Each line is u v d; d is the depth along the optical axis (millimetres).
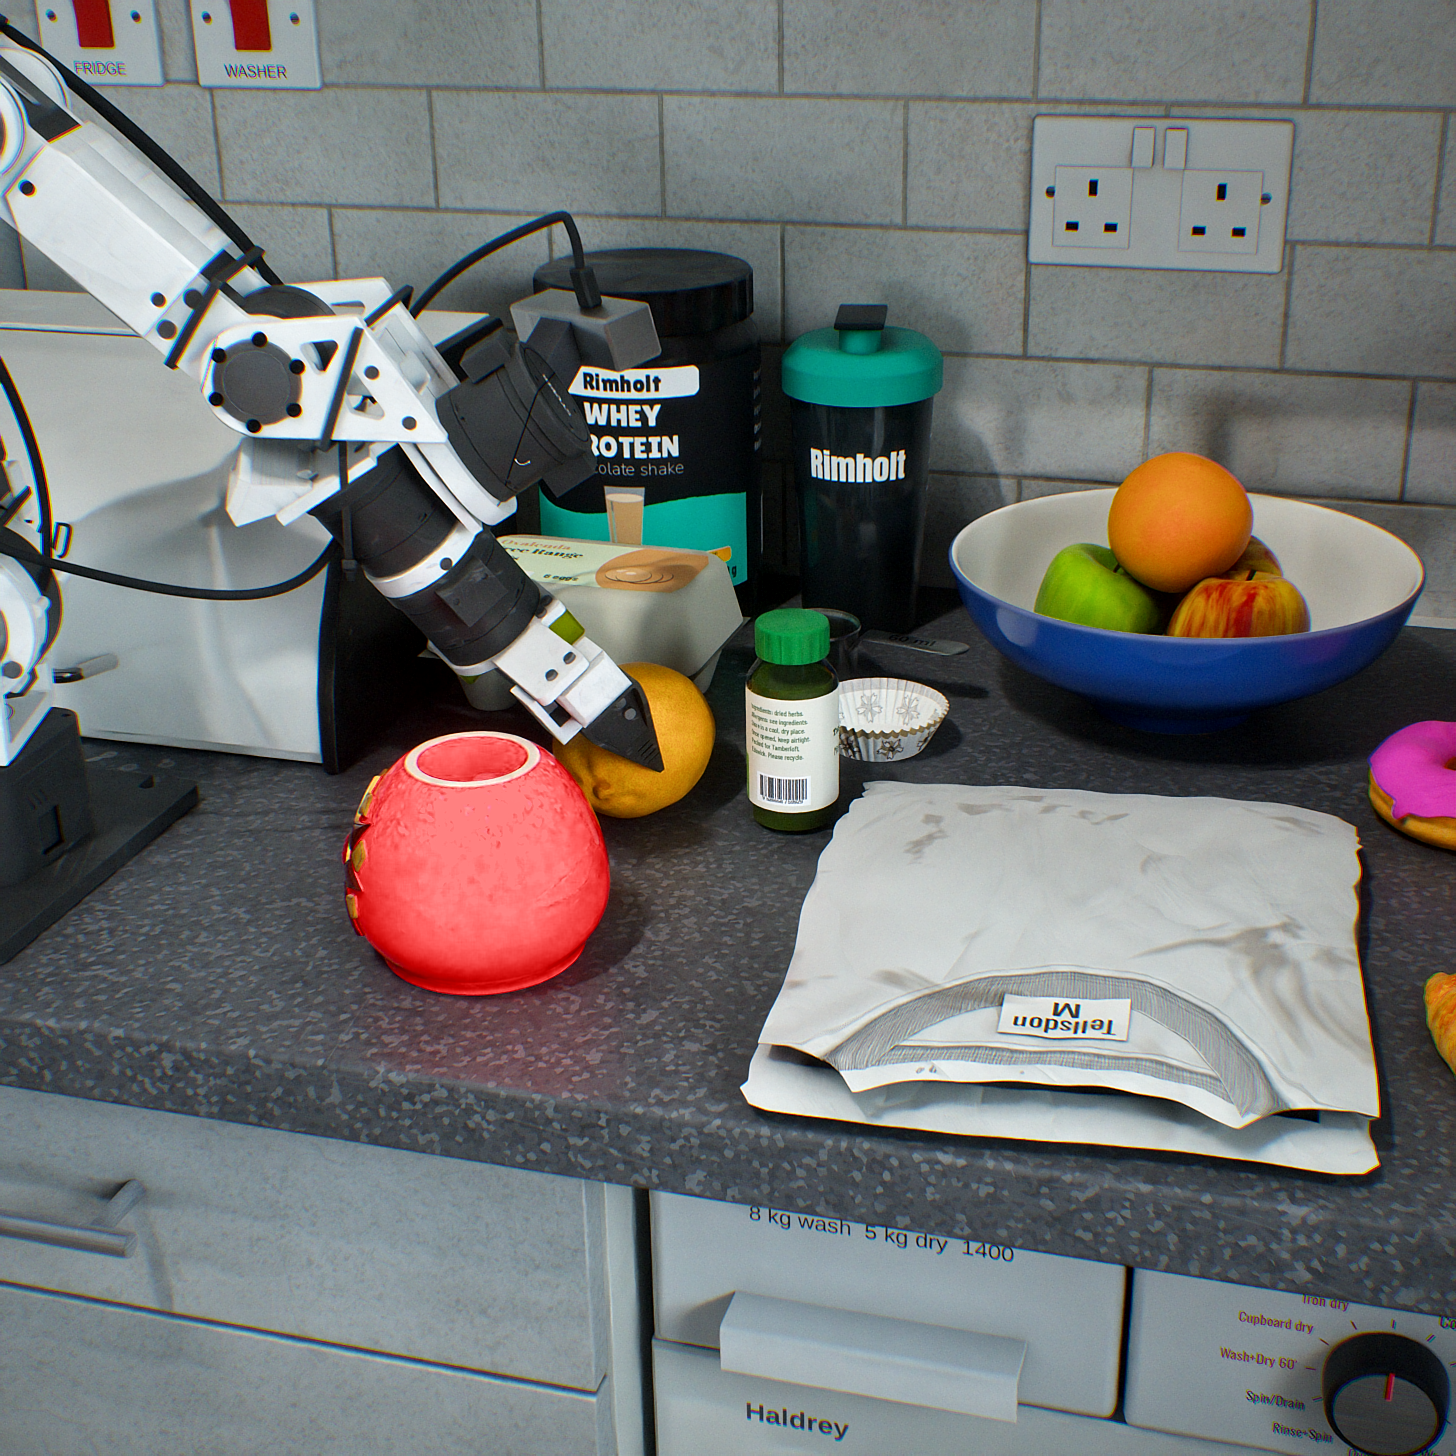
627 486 1234
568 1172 849
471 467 923
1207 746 1130
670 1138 829
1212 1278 786
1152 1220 782
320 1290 969
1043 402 1297
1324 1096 787
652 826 1053
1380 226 1204
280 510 925
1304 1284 775
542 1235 919
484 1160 859
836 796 1045
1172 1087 789
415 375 952
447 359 1191
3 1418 1065
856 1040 819
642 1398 1014
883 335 1237
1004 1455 955
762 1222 935
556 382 952
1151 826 987
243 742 1125
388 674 1158
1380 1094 830
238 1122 888
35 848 995
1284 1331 883
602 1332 947
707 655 1147
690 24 1265
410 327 958
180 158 1391
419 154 1345
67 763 1013
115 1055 892
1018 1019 834
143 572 1127
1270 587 1092
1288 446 1267
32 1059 906
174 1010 901
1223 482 1115
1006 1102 806
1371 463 1258
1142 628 1146
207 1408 1021
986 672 1229
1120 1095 830
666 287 1203
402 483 930
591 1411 952
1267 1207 767
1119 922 901
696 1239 949
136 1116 957
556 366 972
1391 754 1030
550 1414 960
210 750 1139
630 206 1320
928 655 1254
